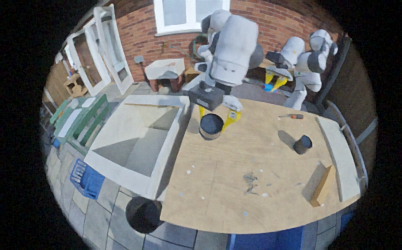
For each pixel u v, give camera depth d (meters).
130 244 0.534
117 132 0.642
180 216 0.294
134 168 0.719
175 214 0.297
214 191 0.352
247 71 1.826
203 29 0.479
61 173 0.757
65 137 0.449
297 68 0.391
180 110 0.595
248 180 0.374
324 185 0.278
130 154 0.789
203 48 0.751
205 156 0.436
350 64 0.693
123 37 1.393
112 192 0.855
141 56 1.747
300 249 0.306
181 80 1.990
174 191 0.348
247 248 0.593
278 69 0.382
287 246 0.432
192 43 1.564
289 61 0.336
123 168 0.382
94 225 0.527
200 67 0.270
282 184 0.352
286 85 1.827
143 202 0.772
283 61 0.322
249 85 1.078
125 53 1.702
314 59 0.268
